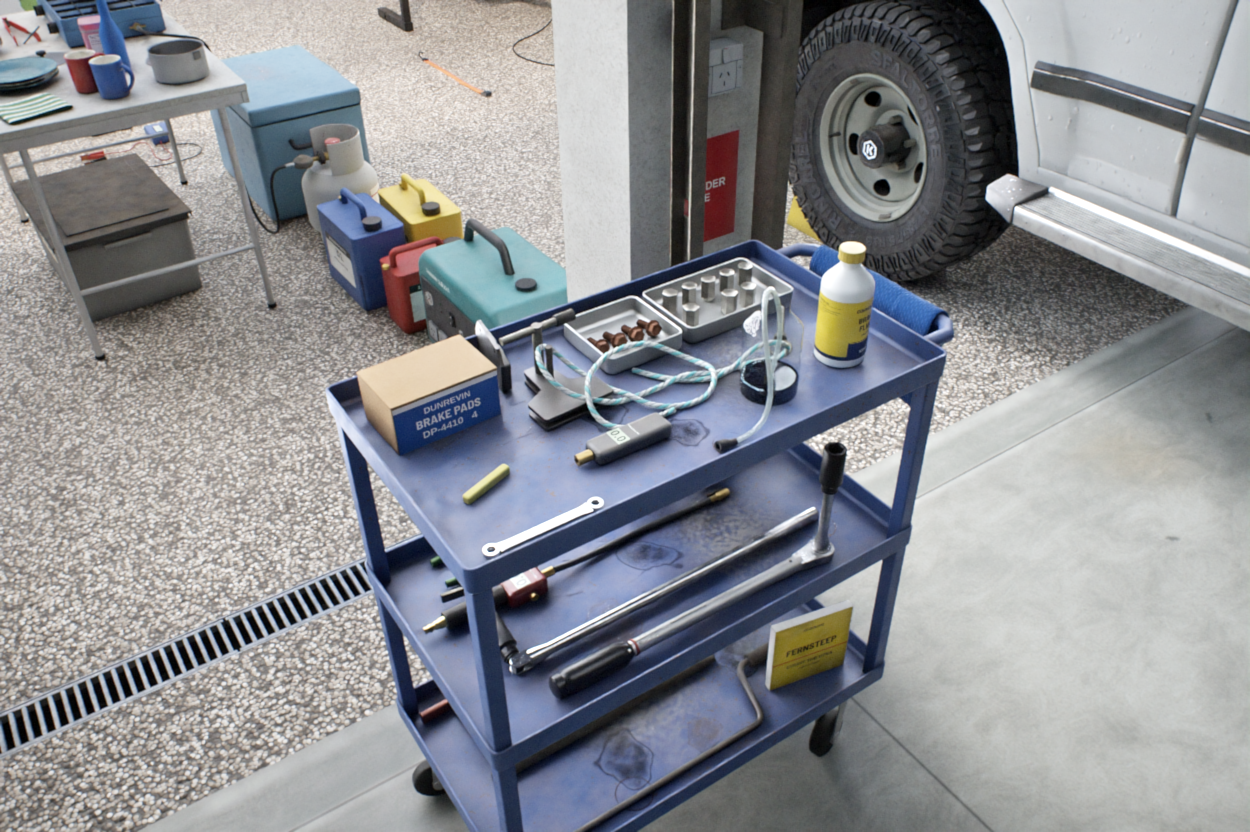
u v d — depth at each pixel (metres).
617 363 1.451
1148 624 2.180
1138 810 1.836
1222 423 2.729
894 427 2.736
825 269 1.670
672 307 1.572
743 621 1.473
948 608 2.224
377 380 1.328
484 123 4.511
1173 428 2.715
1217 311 2.291
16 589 2.309
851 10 3.029
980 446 2.667
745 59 1.775
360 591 2.290
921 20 2.863
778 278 1.677
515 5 5.974
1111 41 2.394
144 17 3.224
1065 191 2.684
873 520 1.685
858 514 1.697
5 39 3.249
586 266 2.000
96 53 2.844
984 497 2.509
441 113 4.615
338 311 3.254
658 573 1.597
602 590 1.570
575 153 1.884
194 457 2.677
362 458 1.447
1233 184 2.280
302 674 2.107
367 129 4.475
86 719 2.026
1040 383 2.887
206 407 2.853
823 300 1.425
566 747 1.724
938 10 2.923
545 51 5.293
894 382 1.390
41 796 1.890
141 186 3.355
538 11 5.870
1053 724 1.984
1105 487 2.532
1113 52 2.399
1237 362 2.956
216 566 2.358
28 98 2.784
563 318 1.407
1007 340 3.065
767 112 1.769
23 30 3.277
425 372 1.341
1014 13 2.540
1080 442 2.674
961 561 2.337
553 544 1.162
